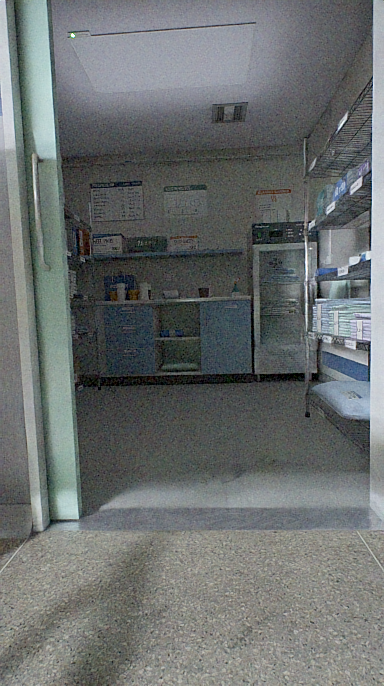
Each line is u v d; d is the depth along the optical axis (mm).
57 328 1284
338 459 1815
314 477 1630
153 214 4268
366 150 2038
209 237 4257
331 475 1644
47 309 1280
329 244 3357
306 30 2441
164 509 1405
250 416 2609
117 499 1493
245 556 1120
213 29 2395
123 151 4148
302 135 3910
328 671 756
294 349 3726
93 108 3271
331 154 2074
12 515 1287
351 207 1952
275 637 839
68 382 1298
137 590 996
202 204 4229
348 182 1780
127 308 3765
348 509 1361
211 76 2871
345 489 1512
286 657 790
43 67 1211
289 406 2844
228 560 1104
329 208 1895
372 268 1298
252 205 4201
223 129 3725
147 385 3883
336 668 762
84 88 2980
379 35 1197
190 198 4230
